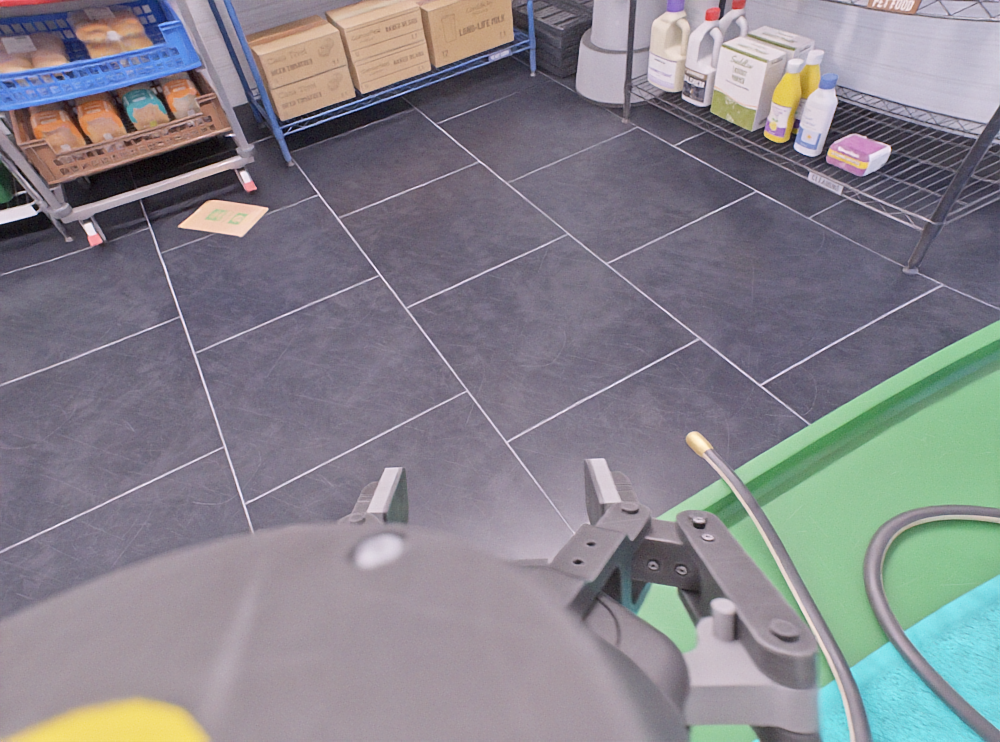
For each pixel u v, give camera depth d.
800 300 1.740
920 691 0.376
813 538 0.441
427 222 2.227
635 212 2.115
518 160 2.443
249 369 1.813
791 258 1.862
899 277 1.755
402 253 2.117
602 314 1.796
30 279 2.251
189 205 2.493
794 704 0.134
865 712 0.363
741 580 0.156
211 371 1.826
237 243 2.271
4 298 2.186
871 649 0.394
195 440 1.653
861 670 0.383
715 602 0.148
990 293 1.678
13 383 1.888
